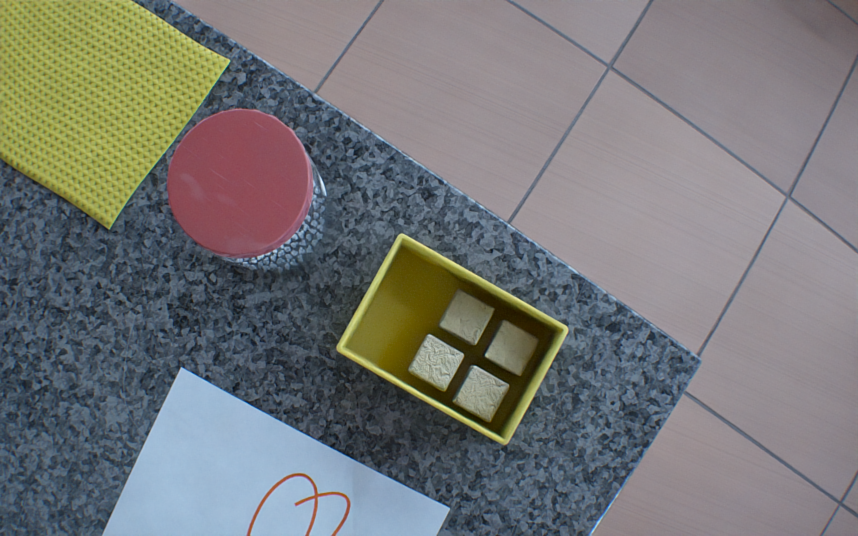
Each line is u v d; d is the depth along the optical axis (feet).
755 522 4.816
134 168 2.051
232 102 2.072
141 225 2.041
